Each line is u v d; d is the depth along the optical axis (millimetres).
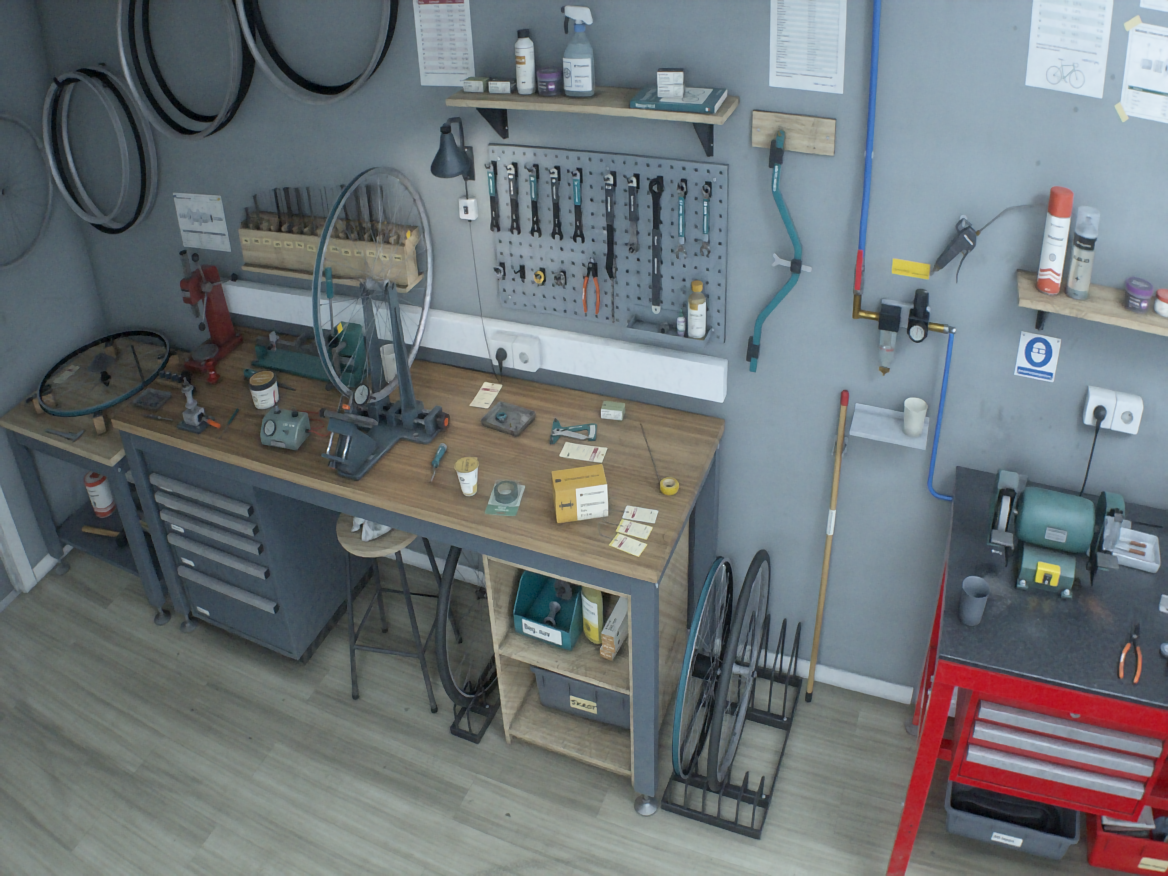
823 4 2262
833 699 3208
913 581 2934
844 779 2936
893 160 2372
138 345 4027
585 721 3126
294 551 3324
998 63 2136
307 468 2866
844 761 2993
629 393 3076
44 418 3571
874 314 2533
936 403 2629
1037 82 2111
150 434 3121
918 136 2313
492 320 3156
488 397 3128
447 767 3088
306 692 3380
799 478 2947
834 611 3123
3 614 3758
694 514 3189
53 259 3796
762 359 2813
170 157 3477
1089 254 2135
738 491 3069
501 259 3025
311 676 3443
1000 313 2425
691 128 2575
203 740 3200
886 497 2841
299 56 3007
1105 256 2222
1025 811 2728
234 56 2895
